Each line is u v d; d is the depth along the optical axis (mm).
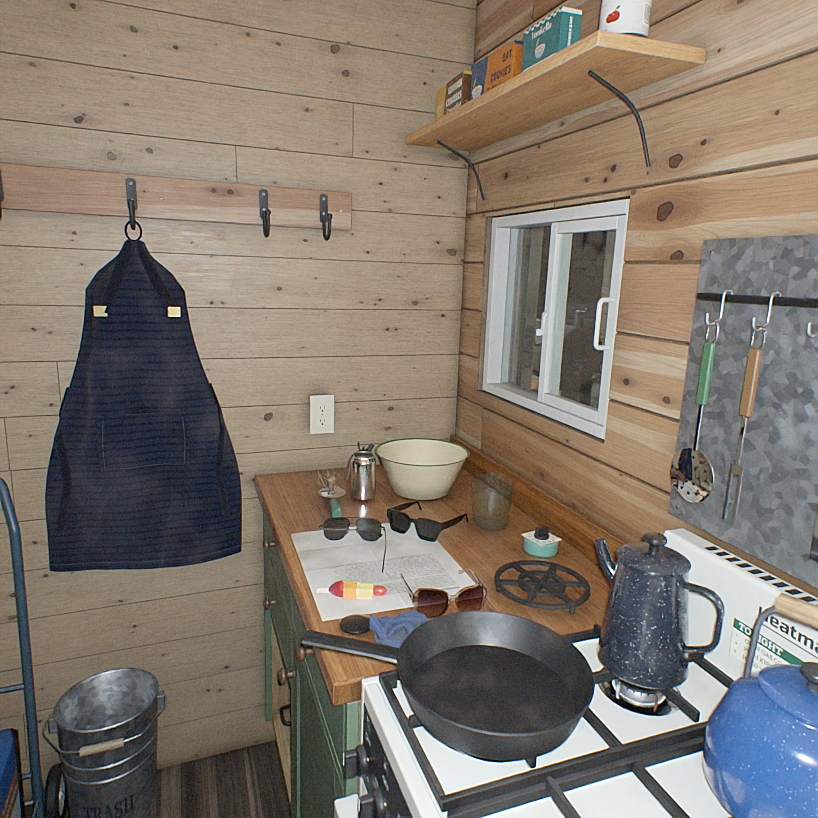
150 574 1762
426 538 1396
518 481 1608
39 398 1573
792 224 899
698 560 999
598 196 1292
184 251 1618
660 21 1122
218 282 1662
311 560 1288
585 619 1106
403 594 1166
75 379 1523
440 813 715
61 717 1602
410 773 753
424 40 1721
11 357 1533
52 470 1548
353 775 891
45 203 1475
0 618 1650
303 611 1126
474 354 1858
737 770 666
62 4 1428
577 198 1361
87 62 1465
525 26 1528
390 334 1864
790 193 900
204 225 1622
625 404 1250
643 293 1182
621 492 1266
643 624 865
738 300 920
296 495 1651
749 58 955
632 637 874
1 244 1479
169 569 1778
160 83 1523
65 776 1567
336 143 1695
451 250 1876
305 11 1602
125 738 1542
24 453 1587
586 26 1309
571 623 1092
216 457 1684
